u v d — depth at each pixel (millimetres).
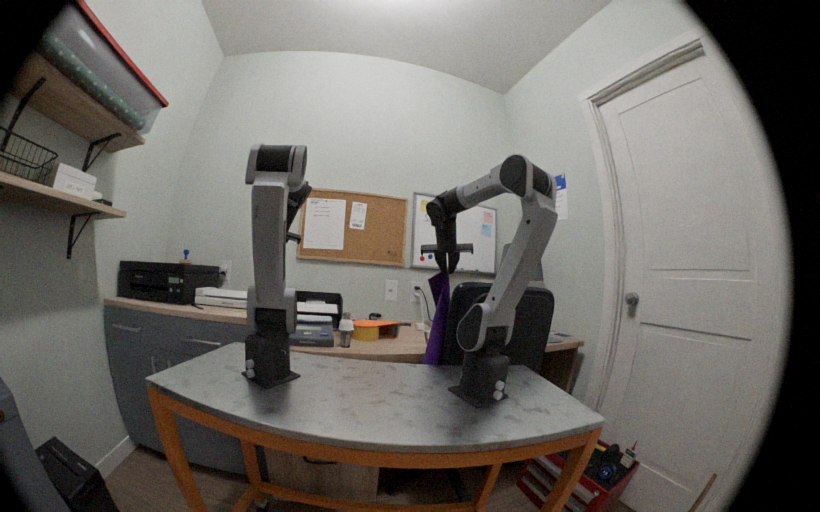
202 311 730
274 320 415
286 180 331
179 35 552
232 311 809
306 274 1271
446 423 318
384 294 1344
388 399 395
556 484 282
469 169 1418
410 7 806
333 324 1030
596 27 430
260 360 387
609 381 756
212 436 716
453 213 540
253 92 1152
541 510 284
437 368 563
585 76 688
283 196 327
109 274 654
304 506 705
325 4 786
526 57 990
